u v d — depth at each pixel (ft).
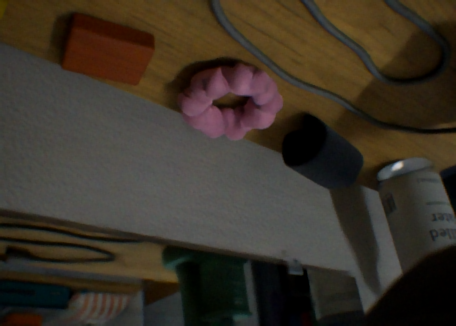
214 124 1.362
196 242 1.321
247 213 1.531
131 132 1.335
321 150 1.431
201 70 1.268
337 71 1.339
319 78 1.358
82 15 1.045
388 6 1.139
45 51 1.141
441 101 1.539
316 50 1.250
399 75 1.388
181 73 1.270
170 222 1.288
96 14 1.059
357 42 1.240
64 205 1.089
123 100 1.369
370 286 1.855
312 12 1.101
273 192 1.683
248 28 1.151
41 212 1.043
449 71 1.399
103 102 1.312
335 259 1.768
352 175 1.590
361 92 1.443
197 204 1.391
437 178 1.834
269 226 1.581
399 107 1.542
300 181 1.840
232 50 1.213
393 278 2.011
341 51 1.265
